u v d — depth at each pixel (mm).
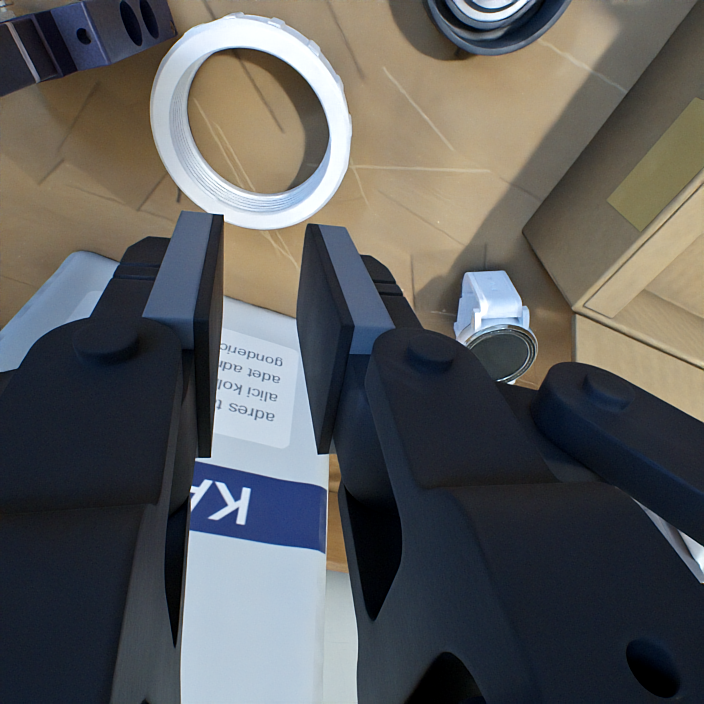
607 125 207
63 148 213
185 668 135
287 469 202
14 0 173
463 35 184
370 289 59
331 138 189
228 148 215
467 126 210
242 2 177
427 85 198
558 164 223
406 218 241
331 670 344
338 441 57
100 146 212
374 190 230
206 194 205
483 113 207
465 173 225
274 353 253
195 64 176
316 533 185
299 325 85
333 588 391
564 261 205
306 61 170
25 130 207
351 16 181
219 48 167
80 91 196
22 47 110
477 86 199
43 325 202
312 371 68
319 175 211
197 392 52
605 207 191
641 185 176
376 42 187
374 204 236
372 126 210
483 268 263
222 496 180
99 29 126
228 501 180
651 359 200
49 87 195
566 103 204
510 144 216
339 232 75
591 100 204
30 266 256
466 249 255
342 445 55
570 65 194
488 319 232
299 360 258
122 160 217
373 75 195
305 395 239
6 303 273
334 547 389
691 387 207
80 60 129
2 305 274
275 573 167
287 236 247
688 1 178
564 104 205
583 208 204
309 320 73
